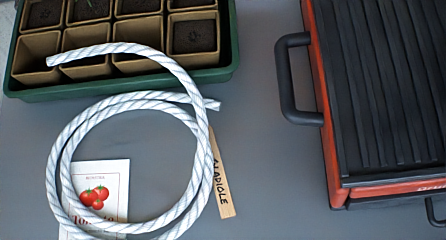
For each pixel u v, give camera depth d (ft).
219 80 1.924
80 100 2.003
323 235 1.698
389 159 1.501
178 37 1.877
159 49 2.032
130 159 1.878
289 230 1.717
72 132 1.929
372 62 1.641
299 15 2.069
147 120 1.937
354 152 1.522
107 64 1.844
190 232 1.746
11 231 1.803
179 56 1.811
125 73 1.910
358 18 1.717
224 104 1.934
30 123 1.984
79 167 1.869
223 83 1.971
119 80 1.849
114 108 1.930
